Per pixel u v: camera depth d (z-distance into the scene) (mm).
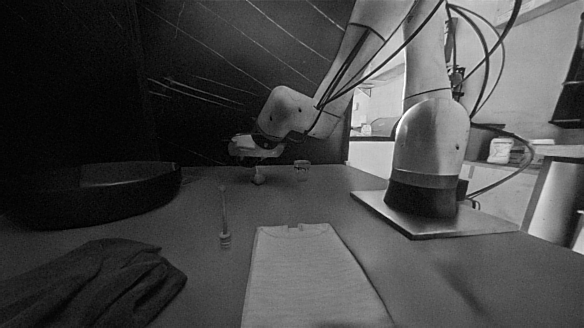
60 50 532
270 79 969
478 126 408
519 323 184
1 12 413
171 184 469
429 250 299
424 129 368
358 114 2261
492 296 215
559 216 568
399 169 426
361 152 1366
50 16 509
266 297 189
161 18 839
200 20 863
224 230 291
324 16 940
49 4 508
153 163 612
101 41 669
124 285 180
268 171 908
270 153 676
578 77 659
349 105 1037
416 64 512
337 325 164
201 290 219
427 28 483
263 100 988
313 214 428
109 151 691
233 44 907
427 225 353
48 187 463
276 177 785
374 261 272
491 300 209
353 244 313
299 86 1000
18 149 436
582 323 185
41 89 484
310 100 492
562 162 492
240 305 200
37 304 140
